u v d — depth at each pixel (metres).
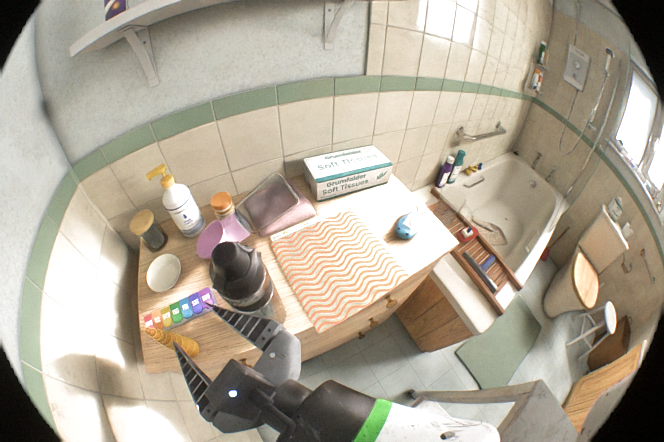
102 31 0.112
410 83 0.604
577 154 0.886
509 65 0.725
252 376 0.122
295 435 0.103
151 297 0.375
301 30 0.386
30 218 0.120
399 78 0.576
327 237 0.510
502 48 0.623
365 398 0.141
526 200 1.427
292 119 0.535
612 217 0.566
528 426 0.126
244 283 0.221
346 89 0.538
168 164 0.446
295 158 0.625
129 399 0.199
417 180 1.027
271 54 0.401
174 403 0.339
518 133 1.362
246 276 0.224
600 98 0.466
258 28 0.345
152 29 0.232
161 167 0.369
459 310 0.657
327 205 0.584
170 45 0.280
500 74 0.746
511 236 1.366
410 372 0.908
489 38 0.561
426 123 0.769
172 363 0.286
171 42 0.277
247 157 0.550
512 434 0.131
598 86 0.449
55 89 0.144
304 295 0.412
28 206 0.116
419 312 0.922
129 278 0.454
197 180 0.519
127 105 0.306
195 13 0.259
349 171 0.570
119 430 0.102
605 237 0.632
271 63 0.417
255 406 0.118
